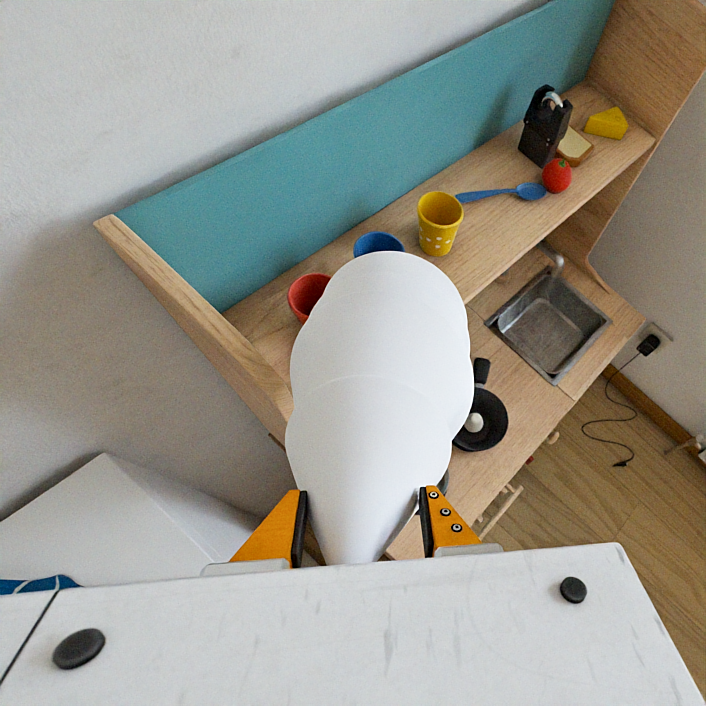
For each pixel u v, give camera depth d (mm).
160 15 256
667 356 1302
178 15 262
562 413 829
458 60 435
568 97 660
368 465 139
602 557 107
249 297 436
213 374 522
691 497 1471
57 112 251
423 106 442
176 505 492
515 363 843
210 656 74
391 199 512
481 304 872
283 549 118
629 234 1105
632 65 629
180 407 517
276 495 1022
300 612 83
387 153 450
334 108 366
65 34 232
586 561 105
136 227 302
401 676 77
